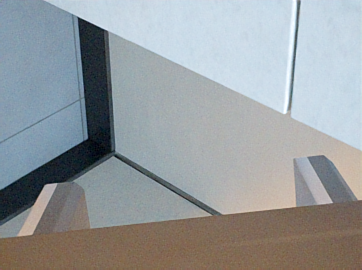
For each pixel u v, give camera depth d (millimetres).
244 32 417
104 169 1427
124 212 1334
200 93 1225
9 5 1224
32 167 1405
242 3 409
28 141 1372
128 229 125
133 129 1390
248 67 426
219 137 1239
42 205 174
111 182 1398
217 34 432
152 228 124
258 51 416
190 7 437
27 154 1383
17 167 1377
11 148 1348
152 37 471
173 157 1344
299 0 388
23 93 1319
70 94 1404
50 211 170
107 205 1348
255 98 433
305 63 397
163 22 458
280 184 1189
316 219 121
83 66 1390
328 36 380
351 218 120
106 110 1400
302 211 124
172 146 1333
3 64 1262
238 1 410
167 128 1321
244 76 431
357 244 113
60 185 188
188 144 1301
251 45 418
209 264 112
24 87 1315
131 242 121
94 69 1371
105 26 497
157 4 455
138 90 1331
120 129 1418
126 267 114
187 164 1326
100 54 1340
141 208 1342
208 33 436
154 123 1340
